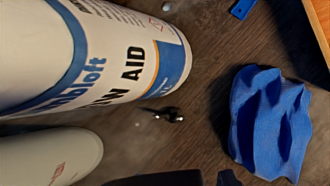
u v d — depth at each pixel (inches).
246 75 11.92
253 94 11.55
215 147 12.48
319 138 12.43
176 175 3.80
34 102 6.89
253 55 12.44
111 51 7.57
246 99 11.40
